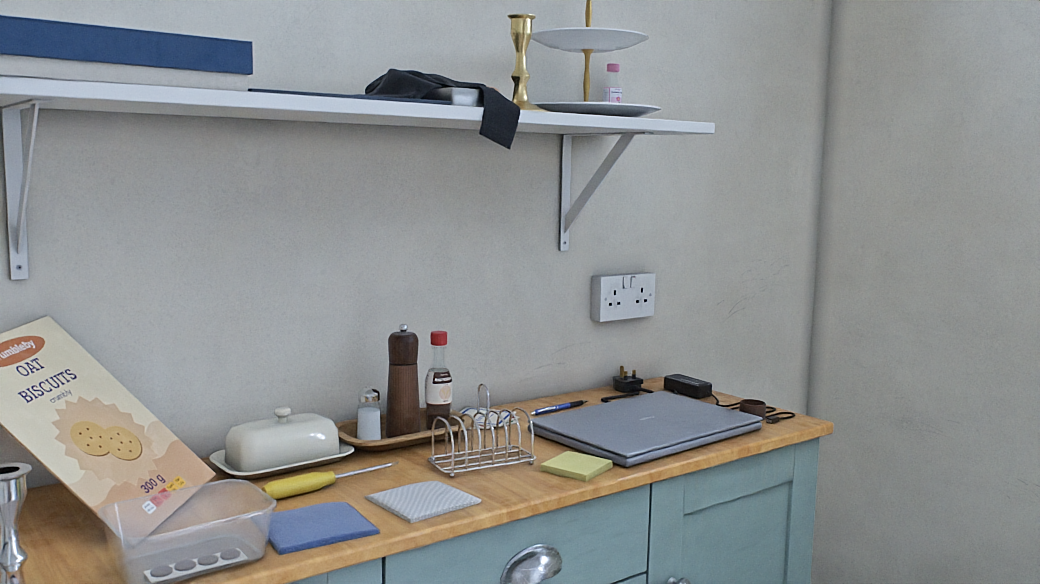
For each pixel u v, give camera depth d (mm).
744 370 2077
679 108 1850
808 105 2107
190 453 1193
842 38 2101
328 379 1441
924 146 1960
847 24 2088
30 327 1140
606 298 1749
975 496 1919
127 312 1244
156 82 976
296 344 1400
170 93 984
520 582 1179
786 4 2017
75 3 1162
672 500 1373
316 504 1142
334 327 1436
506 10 1565
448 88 1233
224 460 1284
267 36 1317
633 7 1742
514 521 1187
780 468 1531
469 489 1216
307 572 990
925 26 1941
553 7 1626
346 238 1431
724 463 1439
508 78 1584
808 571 1618
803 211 2142
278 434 1259
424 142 1497
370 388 1380
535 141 1636
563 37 1433
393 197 1473
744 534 1505
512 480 1254
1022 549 1849
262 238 1348
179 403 1302
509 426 1376
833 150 2138
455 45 1511
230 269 1324
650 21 1773
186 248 1282
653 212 1839
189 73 996
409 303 1515
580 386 1773
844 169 2118
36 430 1025
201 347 1311
